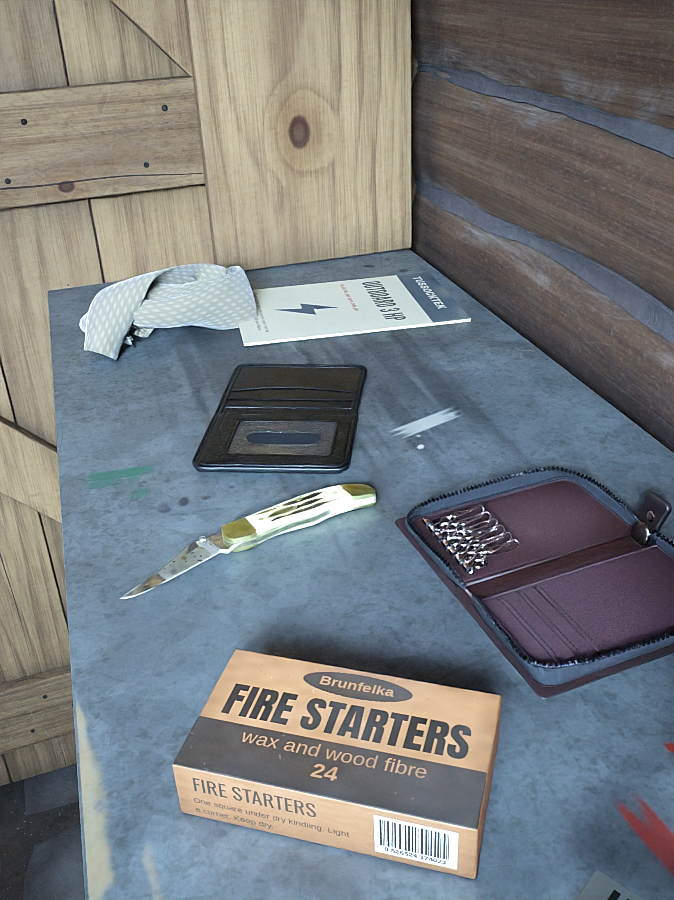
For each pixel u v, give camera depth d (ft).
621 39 2.051
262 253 3.230
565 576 1.626
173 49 3.244
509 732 1.334
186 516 1.874
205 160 3.019
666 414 2.151
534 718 1.355
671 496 1.864
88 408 2.334
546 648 1.464
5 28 3.089
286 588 1.652
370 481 1.964
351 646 1.510
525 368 2.437
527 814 1.209
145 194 3.510
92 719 1.390
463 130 2.938
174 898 1.124
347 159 3.163
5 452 3.723
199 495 1.943
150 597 1.645
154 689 1.441
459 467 2.000
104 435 2.201
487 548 1.709
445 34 2.950
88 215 3.470
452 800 1.115
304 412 2.243
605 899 0.989
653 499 1.699
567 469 1.903
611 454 2.022
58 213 3.427
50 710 4.411
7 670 4.302
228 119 2.978
